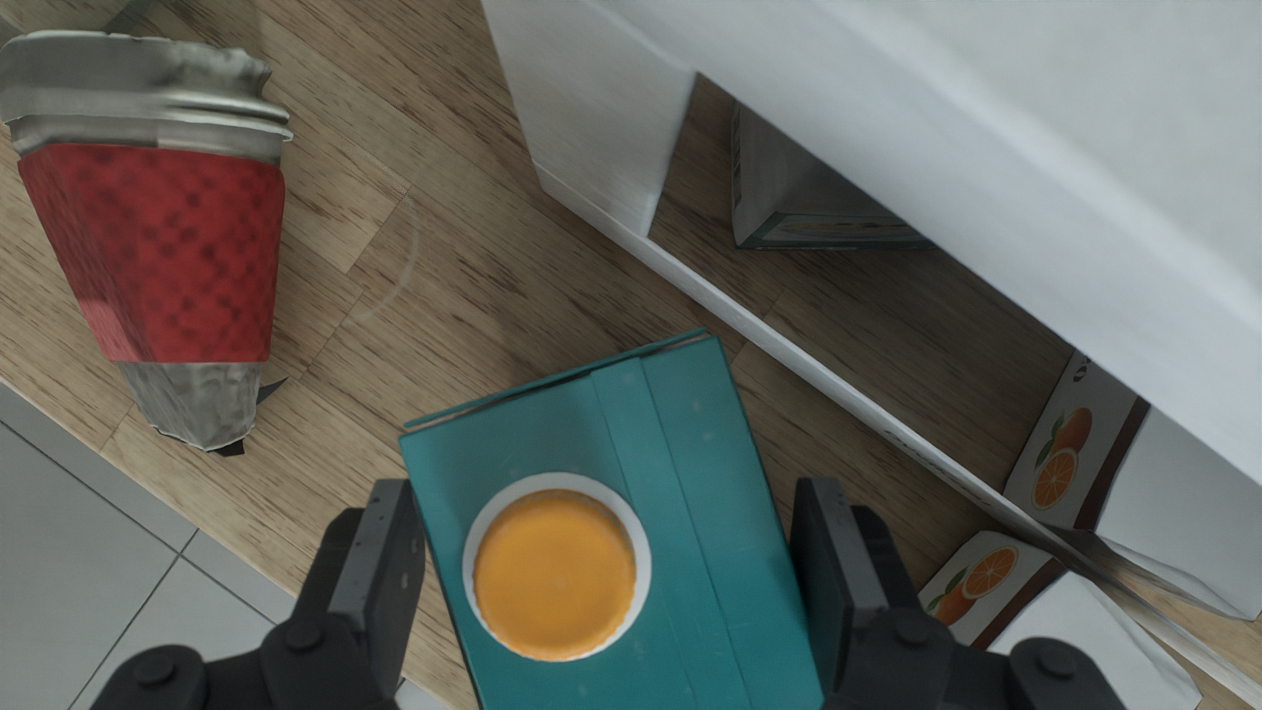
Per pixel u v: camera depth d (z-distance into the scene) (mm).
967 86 90
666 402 164
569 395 164
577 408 164
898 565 154
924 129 101
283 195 318
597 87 170
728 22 109
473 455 163
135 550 1232
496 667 162
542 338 355
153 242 275
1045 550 331
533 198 357
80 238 284
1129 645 287
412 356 354
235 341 300
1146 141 90
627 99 165
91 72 263
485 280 355
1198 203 90
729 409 164
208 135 281
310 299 353
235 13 355
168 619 1231
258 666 132
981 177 102
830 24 94
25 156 292
